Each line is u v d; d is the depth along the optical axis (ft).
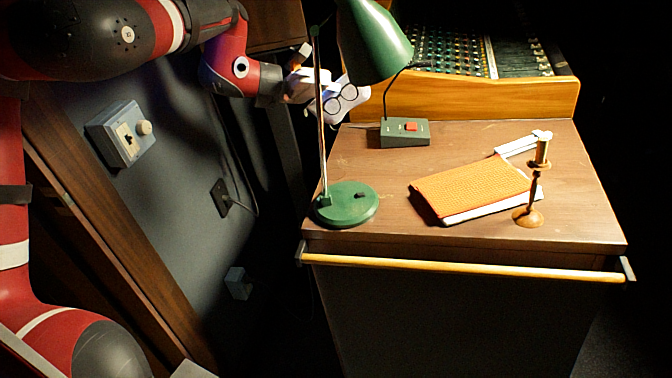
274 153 5.352
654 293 4.728
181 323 3.457
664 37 8.836
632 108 7.730
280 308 5.351
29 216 2.499
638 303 4.662
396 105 3.707
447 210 2.660
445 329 3.036
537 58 3.653
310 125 6.778
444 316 2.935
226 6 2.357
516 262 2.637
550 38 3.986
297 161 4.138
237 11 2.492
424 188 2.873
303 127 6.441
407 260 2.647
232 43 2.697
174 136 3.355
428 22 4.665
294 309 5.306
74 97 2.441
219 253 4.071
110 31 1.468
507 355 3.073
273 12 3.026
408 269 2.627
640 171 6.354
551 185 2.830
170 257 3.335
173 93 3.332
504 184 2.799
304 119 6.480
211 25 2.223
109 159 2.653
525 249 2.545
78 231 2.580
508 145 3.128
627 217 5.673
